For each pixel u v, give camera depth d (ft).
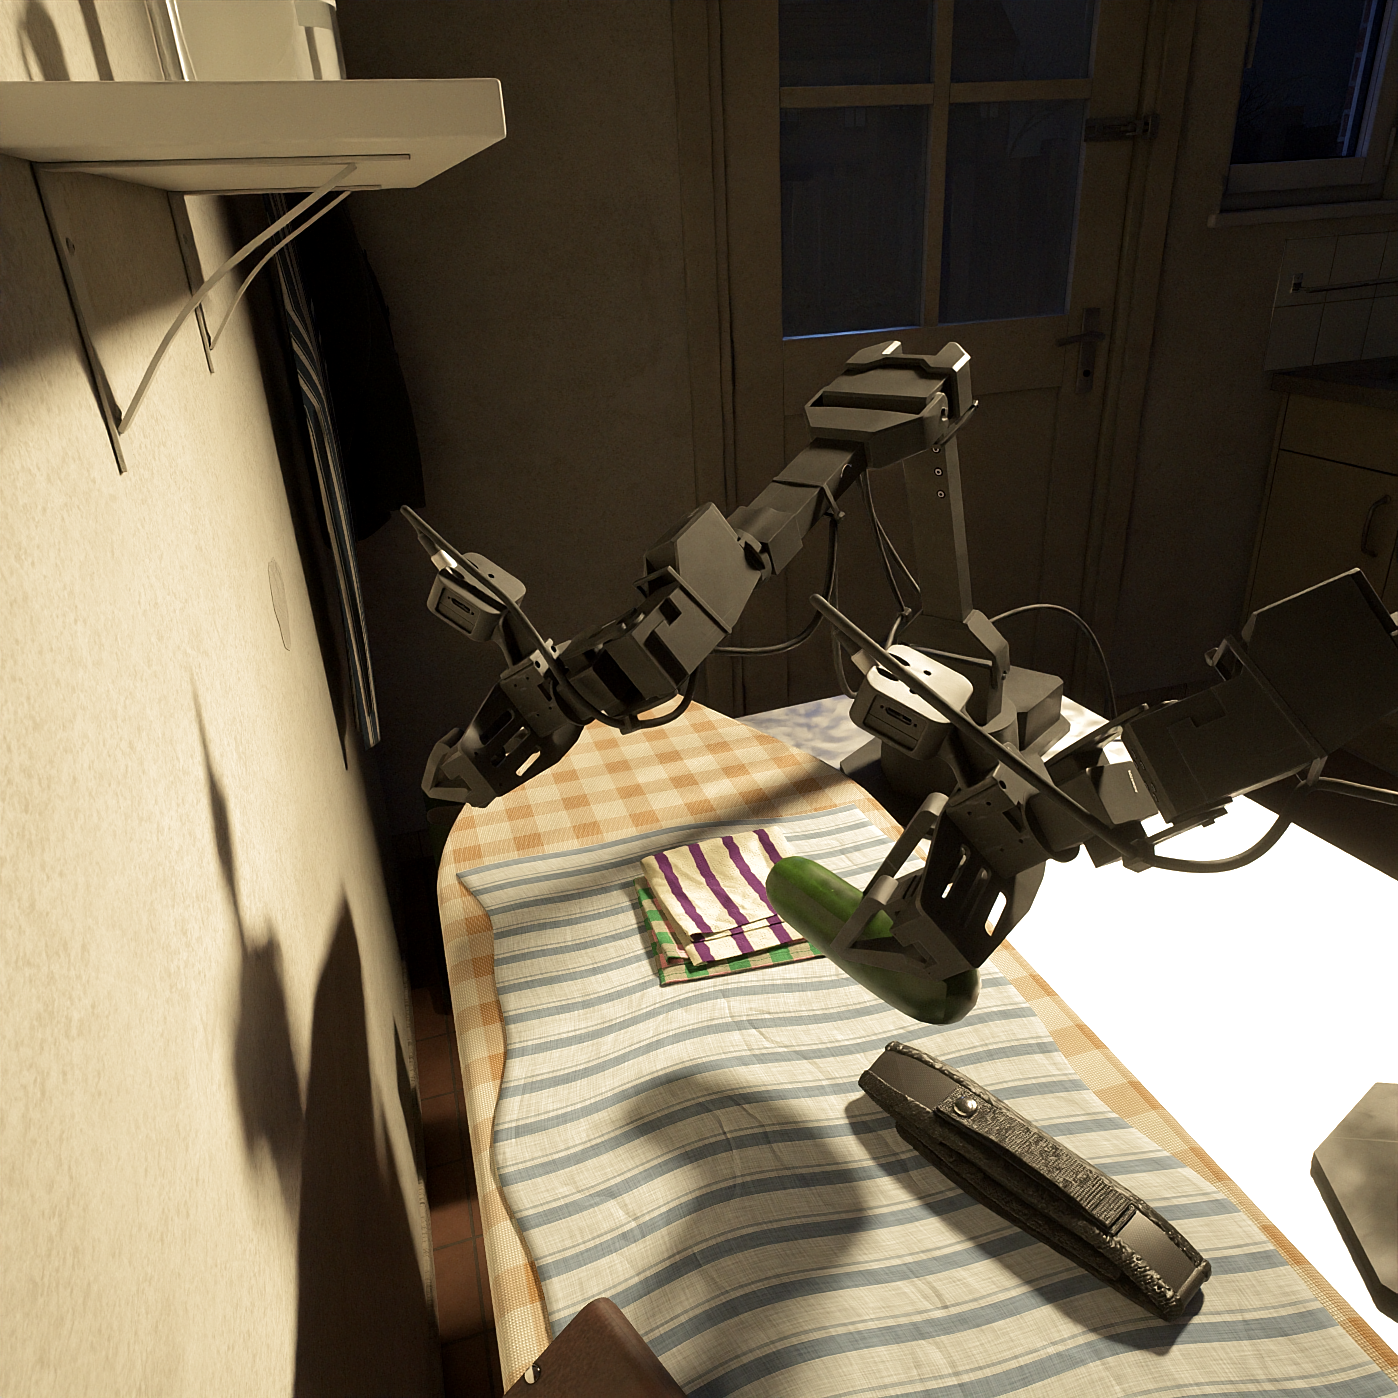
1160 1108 1.954
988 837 1.694
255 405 3.954
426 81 1.429
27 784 1.133
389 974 5.528
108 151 1.423
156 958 1.485
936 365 2.573
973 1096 1.865
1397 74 8.441
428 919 7.434
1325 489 8.534
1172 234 8.028
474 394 6.971
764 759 3.248
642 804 3.034
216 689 2.243
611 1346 1.412
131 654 1.630
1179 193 7.915
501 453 7.171
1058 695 3.751
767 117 6.860
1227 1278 1.639
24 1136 0.986
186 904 1.695
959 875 1.662
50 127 1.331
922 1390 1.507
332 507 4.576
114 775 1.438
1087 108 7.497
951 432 2.614
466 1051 2.173
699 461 7.528
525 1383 1.416
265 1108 2.018
